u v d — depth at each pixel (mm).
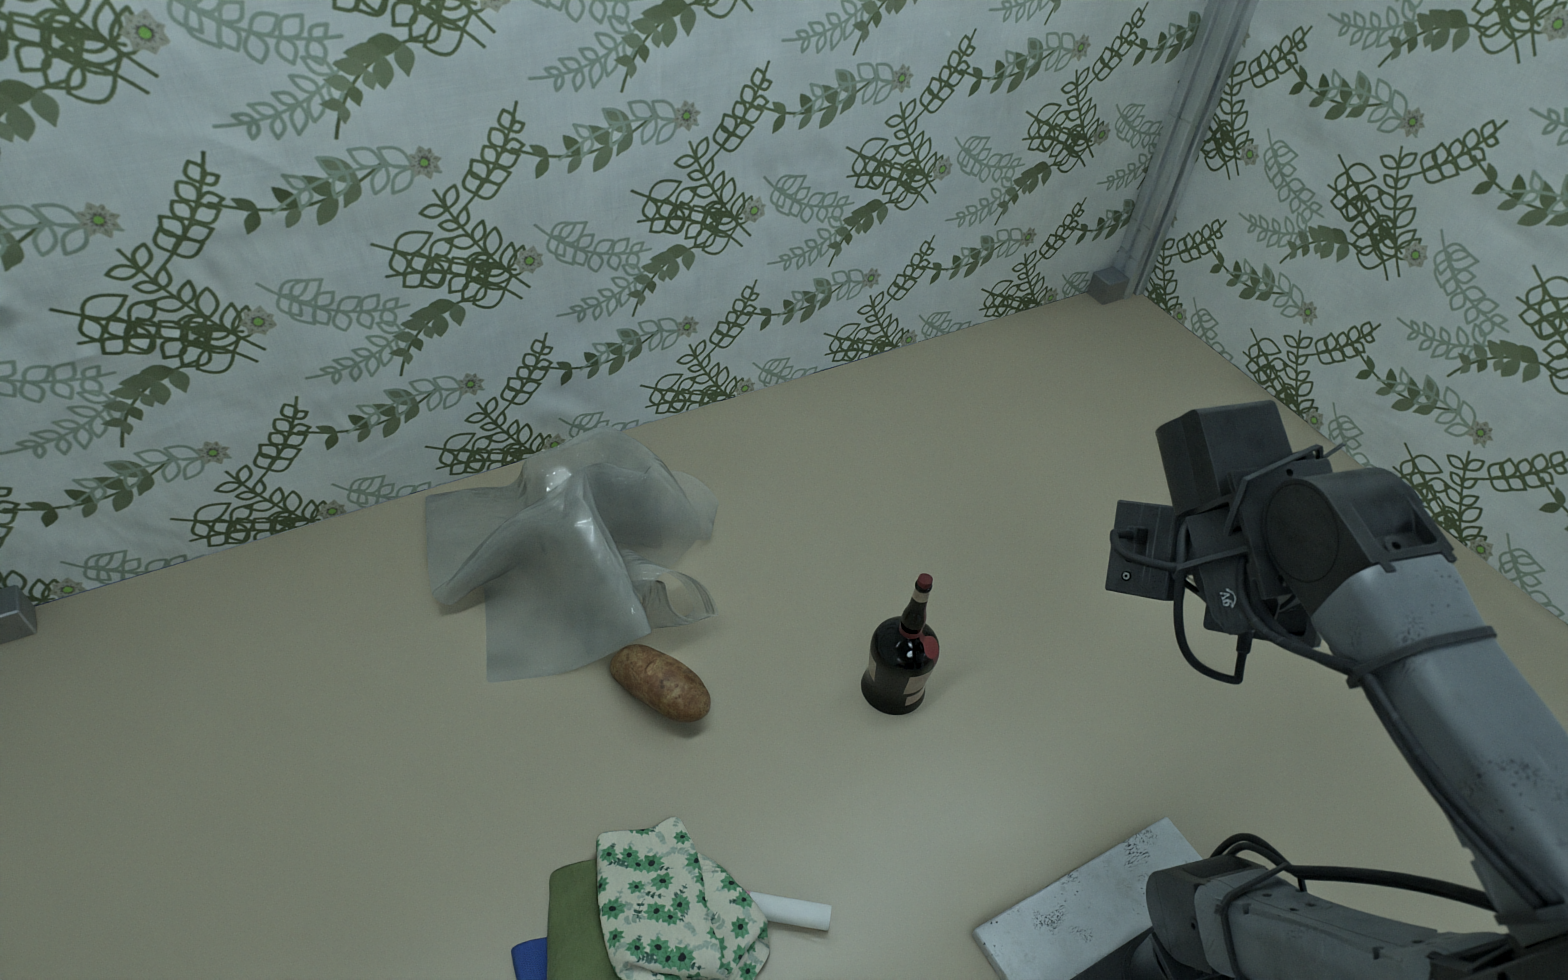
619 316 1055
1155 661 995
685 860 796
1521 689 450
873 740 912
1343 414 1224
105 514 918
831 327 1228
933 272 1251
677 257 1040
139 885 776
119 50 685
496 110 841
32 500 874
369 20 747
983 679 966
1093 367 1319
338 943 757
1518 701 446
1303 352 1246
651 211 986
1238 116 1220
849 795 872
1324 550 512
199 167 759
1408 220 1079
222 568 992
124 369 835
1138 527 679
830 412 1219
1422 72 1019
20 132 689
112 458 884
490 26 793
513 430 1090
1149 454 1208
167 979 731
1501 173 985
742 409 1211
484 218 903
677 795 861
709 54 901
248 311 854
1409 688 464
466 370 1006
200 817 817
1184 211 1337
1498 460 1076
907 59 1011
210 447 924
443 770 861
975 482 1153
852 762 895
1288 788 906
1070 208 1297
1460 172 1017
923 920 801
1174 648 1008
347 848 808
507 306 979
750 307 1139
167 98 718
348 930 764
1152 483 1173
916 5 973
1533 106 942
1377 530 503
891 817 861
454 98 817
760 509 1100
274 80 743
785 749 899
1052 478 1167
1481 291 1036
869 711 932
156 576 980
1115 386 1294
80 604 951
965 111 1096
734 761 887
